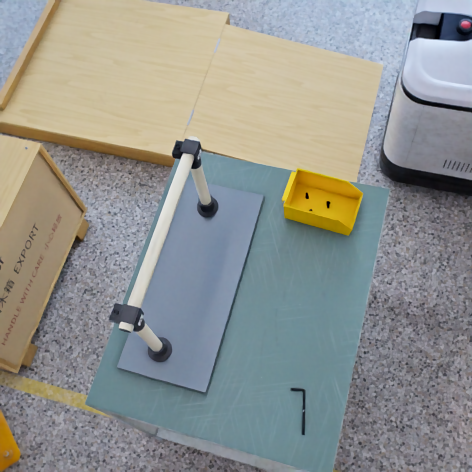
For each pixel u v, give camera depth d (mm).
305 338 1399
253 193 1563
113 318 1163
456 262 2217
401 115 2004
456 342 2095
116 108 2550
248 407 1347
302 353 1385
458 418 1990
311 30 2756
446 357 2077
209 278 1476
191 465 2019
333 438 1300
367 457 1970
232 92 2544
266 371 1377
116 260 2371
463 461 1934
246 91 2548
